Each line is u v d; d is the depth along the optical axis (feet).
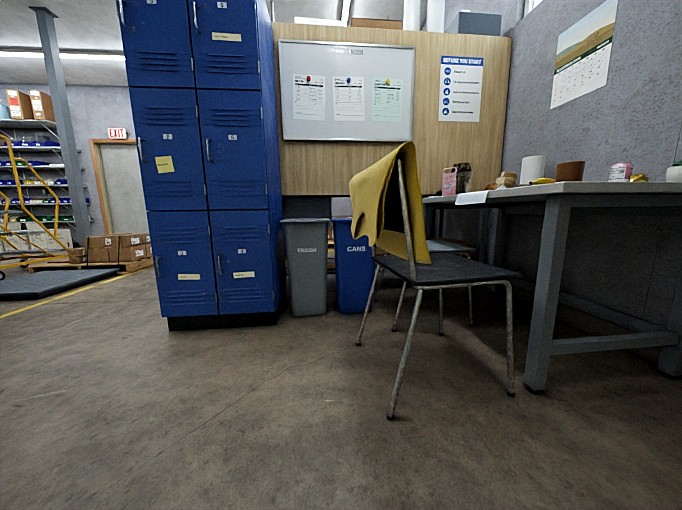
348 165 5.464
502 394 2.716
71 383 2.976
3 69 12.240
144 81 3.508
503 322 4.439
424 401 2.635
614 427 2.278
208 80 3.589
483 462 1.987
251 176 3.871
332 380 2.984
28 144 13.363
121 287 6.856
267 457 2.054
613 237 3.642
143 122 3.594
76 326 4.496
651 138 3.185
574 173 2.795
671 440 2.136
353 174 5.508
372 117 5.282
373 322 4.517
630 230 3.437
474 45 5.314
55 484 1.855
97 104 14.177
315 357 3.459
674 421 2.326
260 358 3.452
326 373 3.115
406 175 2.099
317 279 4.683
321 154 5.367
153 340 3.973
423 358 3.400
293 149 5.291
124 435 2.269
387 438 2.212
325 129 5.228
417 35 5.165
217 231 3.957
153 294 6.231
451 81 5.385
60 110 9.238
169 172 3.740
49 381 3.014
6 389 2.878
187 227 3.897
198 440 2.214
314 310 4.808
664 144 3.065
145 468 1.972
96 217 15.168
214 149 3.752
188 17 3.454
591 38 3.841
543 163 4.417
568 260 4.325
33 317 4.910
